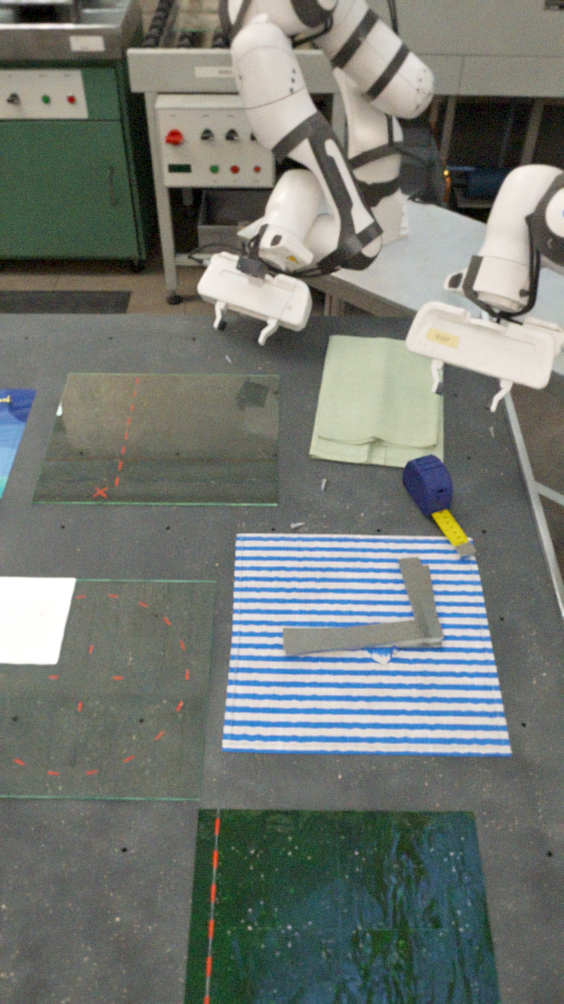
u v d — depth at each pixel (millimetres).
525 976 766
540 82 2410
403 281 1683
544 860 840
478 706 959
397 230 1782
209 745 925
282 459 1241
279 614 1047
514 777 901
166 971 768
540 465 2444
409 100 1499
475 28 2302
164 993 755
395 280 1685
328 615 1046
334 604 1058
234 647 1013
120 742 924
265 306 1388
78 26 2447
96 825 863
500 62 2370
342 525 1151
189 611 1050
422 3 2256
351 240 1388
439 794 887
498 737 932
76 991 756
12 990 756
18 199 2889
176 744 926
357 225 1386
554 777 900
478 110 3225
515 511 1171
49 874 828
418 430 1273
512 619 1044
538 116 3109
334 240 1408
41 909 805
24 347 1430
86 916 801
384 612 1050
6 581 1082
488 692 972
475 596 1067
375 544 1127
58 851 844
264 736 932
